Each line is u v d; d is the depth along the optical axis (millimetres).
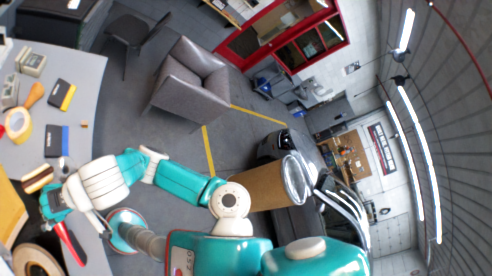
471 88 731
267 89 4026
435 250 2133
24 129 188
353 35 3034
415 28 1457
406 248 4290
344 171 6231
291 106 5533
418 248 3829
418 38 1534
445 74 1244
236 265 212
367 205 5947
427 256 2680
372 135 6155
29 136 221
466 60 651
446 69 1169
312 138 7037
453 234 1332
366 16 2479
